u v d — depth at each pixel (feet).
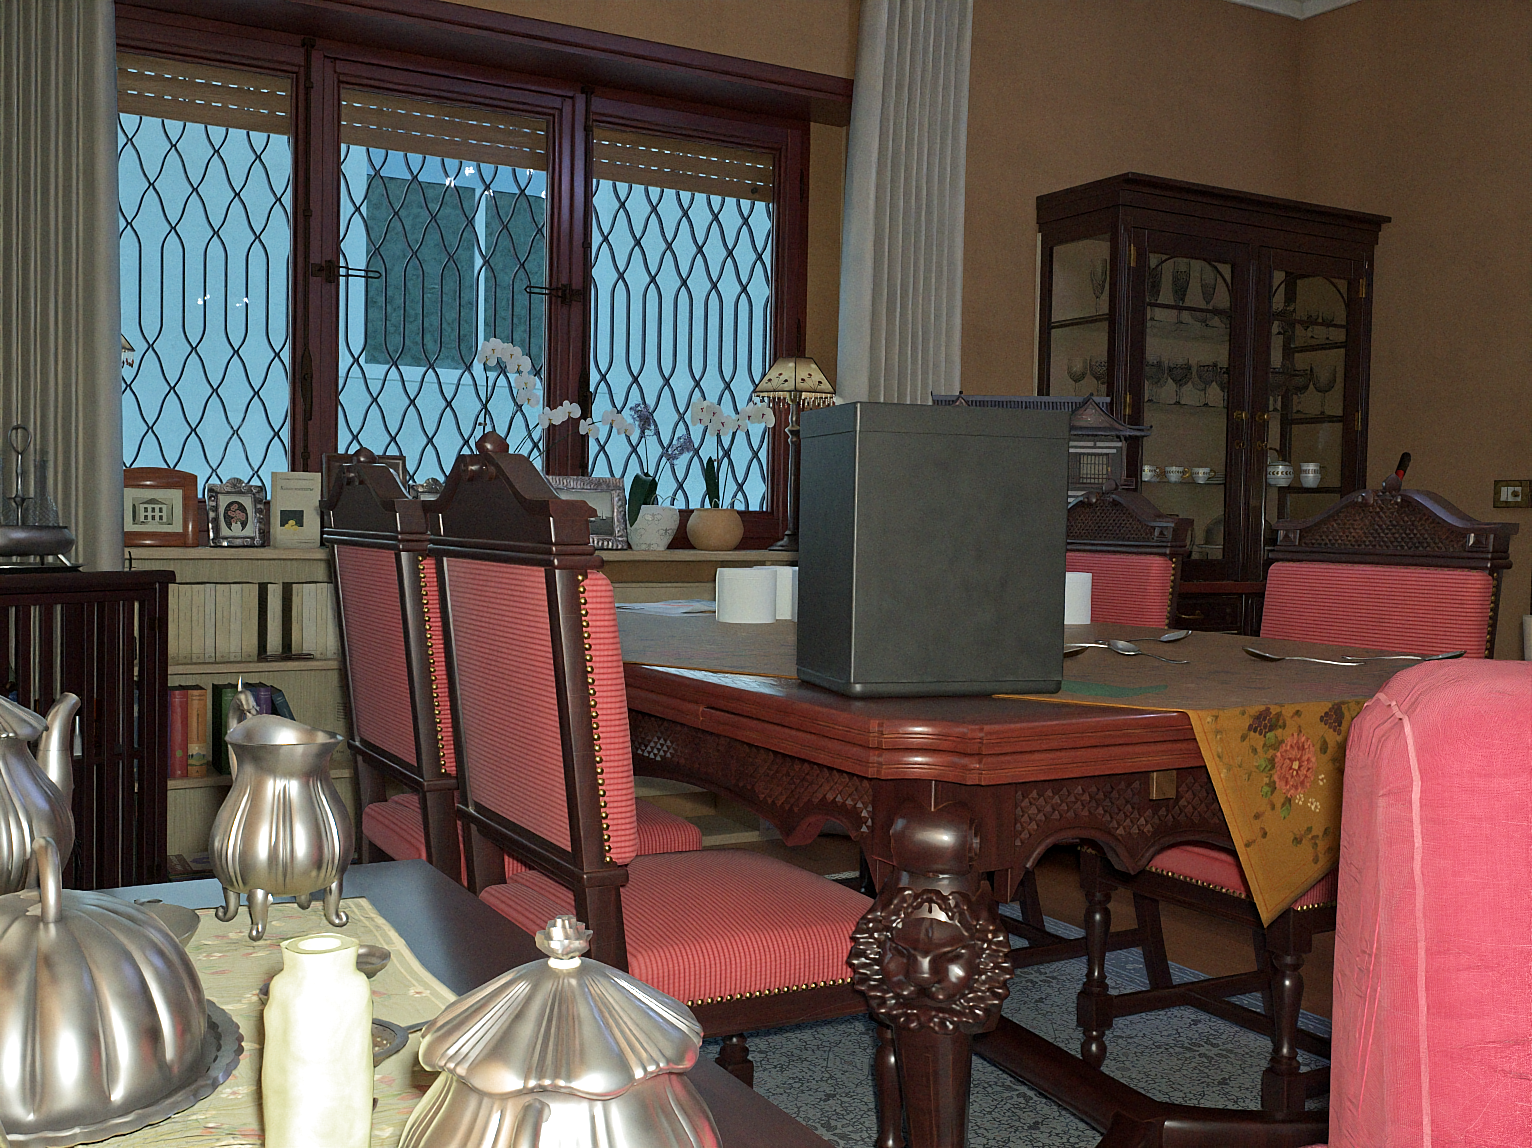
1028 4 16.109
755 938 5.794
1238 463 16.124
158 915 2.946
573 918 1.599
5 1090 1.939
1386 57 17.121
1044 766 4.979
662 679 6.290
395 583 7.294
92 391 11.446
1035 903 11.195
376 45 13.472
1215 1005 8.586
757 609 9.172
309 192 13.211
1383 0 17.155
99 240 11.325
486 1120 1.495
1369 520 8.627
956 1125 5.259
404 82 13.669
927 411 5.524
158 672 10.641
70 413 11.336
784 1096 8.311
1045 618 5.703
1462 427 16.287
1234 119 17.679
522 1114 1.420
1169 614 9.984
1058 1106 8.246
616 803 5.474
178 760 12.304
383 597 7.495
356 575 7.912
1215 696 5.748
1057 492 5.696
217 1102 2.151
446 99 13.952
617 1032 1.523
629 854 5.514
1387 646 8.214
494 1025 1.525
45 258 11.273
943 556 5.571
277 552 12.472
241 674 13.282
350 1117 1.764
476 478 5.960
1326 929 7.407
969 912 5.025
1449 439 16.424
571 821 5.487
